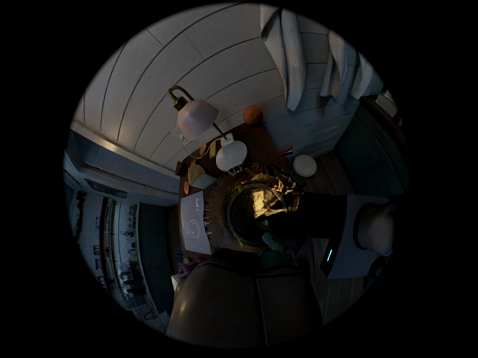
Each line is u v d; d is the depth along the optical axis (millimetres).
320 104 316
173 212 1915
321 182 857
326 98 267
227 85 254
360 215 106
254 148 361
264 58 153
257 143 363
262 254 54
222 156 400
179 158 592
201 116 170
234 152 377
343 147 613
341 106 278
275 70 196
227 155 388
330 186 782
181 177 539
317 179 894
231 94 295
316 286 364
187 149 538
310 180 937
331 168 826
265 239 117
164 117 297
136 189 865
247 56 149
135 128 260
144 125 277
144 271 688
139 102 174
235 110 373
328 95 233
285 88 244
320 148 795
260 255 54
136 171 900
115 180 561
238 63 174
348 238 108
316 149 806
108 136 176
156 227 1560
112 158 525
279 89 278
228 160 376
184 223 396
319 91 242
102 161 374
